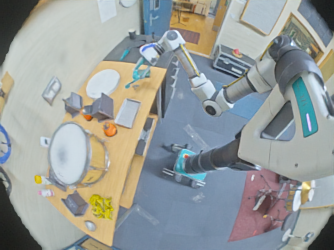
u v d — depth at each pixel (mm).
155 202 1190
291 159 110
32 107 276
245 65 1724
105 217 351
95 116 536
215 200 1248
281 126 208
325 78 807
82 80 676
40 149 363
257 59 267
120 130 583
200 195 1268
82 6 284
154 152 1432
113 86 661
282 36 148
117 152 537
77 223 321
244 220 1106
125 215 732
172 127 1583
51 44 259
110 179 480
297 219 853
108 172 492
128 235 938
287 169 110
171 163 1401
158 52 462
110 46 834
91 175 379
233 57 1681
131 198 1014
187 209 1184
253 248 813
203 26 3184
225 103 437
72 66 519
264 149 192
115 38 840
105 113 526
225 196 1273
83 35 472
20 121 188
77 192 405
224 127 1662
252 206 1198
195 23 3237
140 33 1239
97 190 444
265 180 1255
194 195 1264
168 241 966
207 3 3252
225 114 1752
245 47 1722
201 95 501
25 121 230
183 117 1656
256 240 897
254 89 314
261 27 1124
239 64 1761
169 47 418
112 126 541
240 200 1249
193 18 3528
